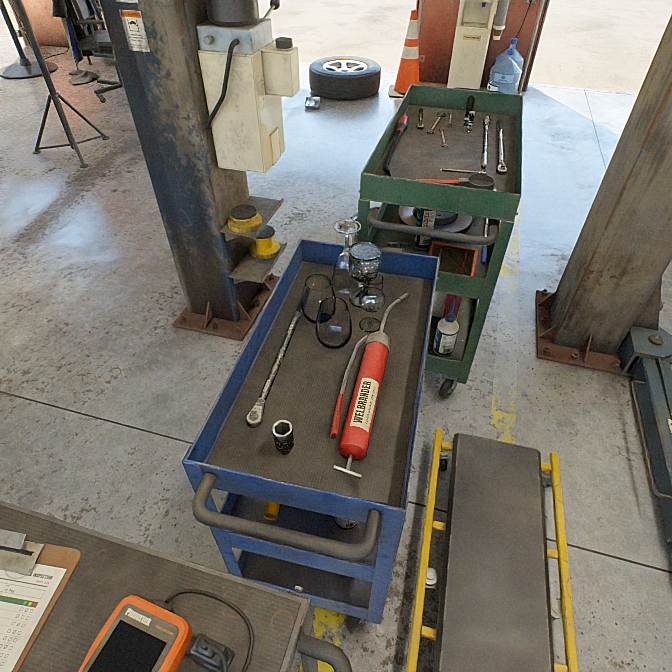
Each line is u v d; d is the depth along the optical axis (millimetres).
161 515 1611
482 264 1714
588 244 1939
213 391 1998
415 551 1532
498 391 2010
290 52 1504
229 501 1152
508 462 1608
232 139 1685
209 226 1927
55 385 2015
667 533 1538
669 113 1470
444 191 1360
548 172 3507
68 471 1726
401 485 921
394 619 1391
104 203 3125
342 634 1362
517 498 1515
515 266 2656
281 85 1574
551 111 4422
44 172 3440
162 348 2177
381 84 4953
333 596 1311
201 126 1646
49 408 1928
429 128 1848
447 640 1232
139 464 1749
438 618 1279
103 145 3789
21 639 658
